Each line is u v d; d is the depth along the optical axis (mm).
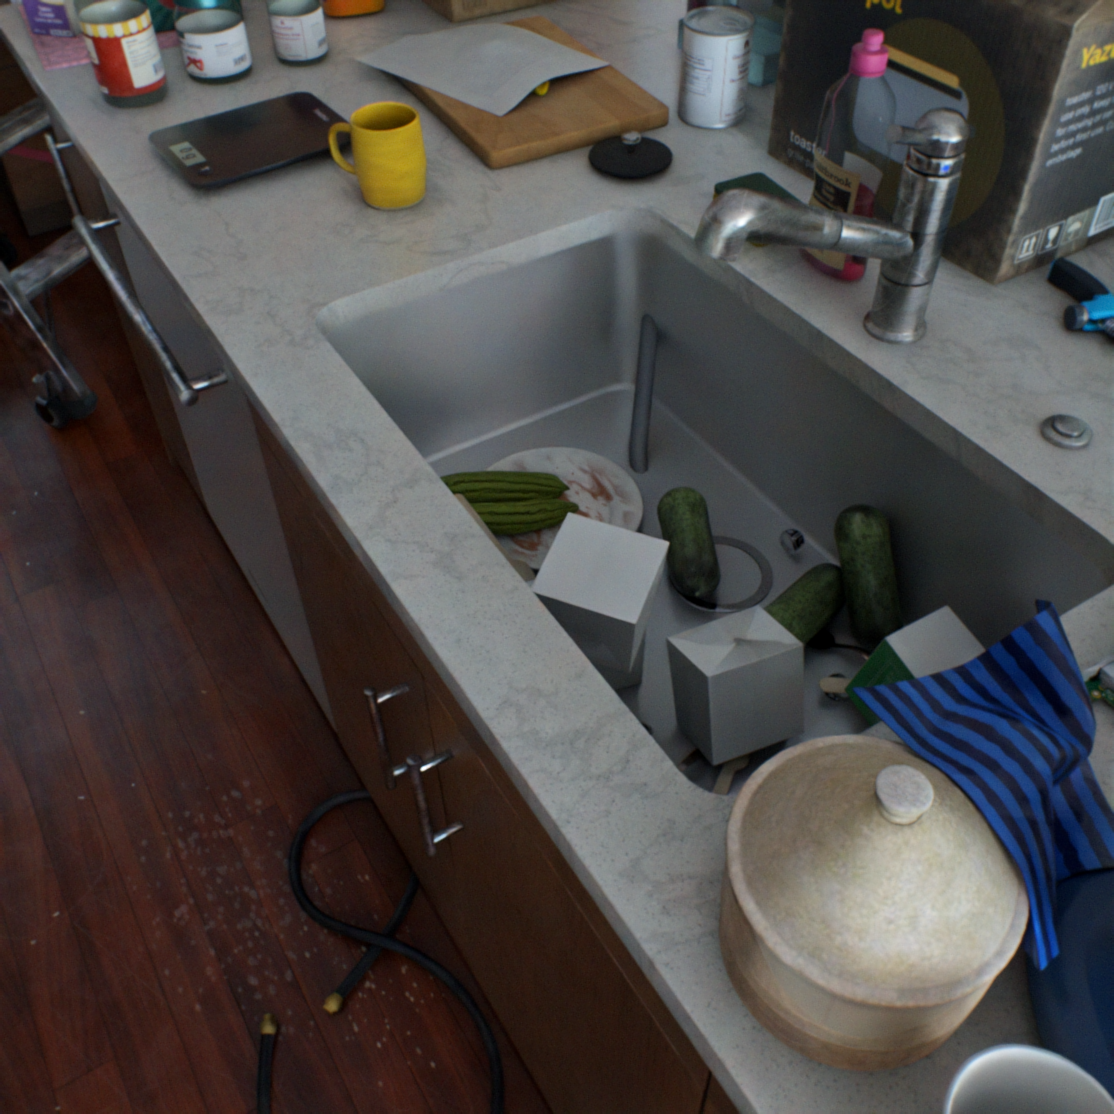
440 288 1186
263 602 1879
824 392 1113
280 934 1615
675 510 1188
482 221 1232
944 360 1039
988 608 1023
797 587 1101
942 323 1081
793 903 546
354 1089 1463
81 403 2402
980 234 1110
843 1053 578
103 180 1339
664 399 1383
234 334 1086
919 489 1045
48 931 1623
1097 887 631
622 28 1614
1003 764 602
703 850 688
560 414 1382
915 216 971
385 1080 1470
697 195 1266
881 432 1062
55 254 2395
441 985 1559
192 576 2119
